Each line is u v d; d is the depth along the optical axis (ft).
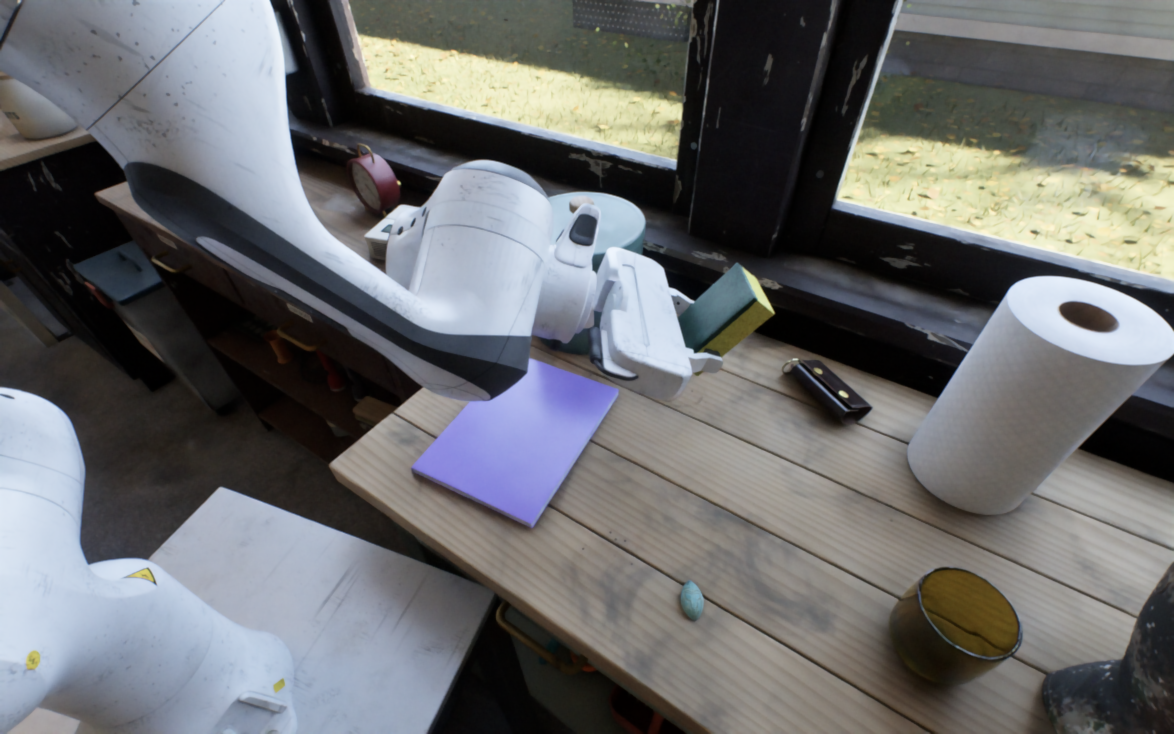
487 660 2.435
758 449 2.195
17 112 4.755
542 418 2.295
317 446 5.399
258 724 1.760
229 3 0.761
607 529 1.957
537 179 3.393
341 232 3.503
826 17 1.984
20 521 1.062
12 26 0.654
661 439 2.243
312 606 2.113
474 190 1.250
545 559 1.881
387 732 1.807
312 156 4.372
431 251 1.249
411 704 1.865
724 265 2.670
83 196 5.207
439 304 1.181
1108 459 2.307
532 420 2.288
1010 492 1.857
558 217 2.451
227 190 0.821
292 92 4.104
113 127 0.762
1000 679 1.585
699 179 2.655
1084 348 1.474
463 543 1.931
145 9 0.691
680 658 1.645
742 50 2.205
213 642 1.595
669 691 1.582
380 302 1.041
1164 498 1.995
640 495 2.055
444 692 1.889
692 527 1.955
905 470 2.107
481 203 1.243
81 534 5.094
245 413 6.137
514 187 1.269
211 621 1.616
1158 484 2.037
